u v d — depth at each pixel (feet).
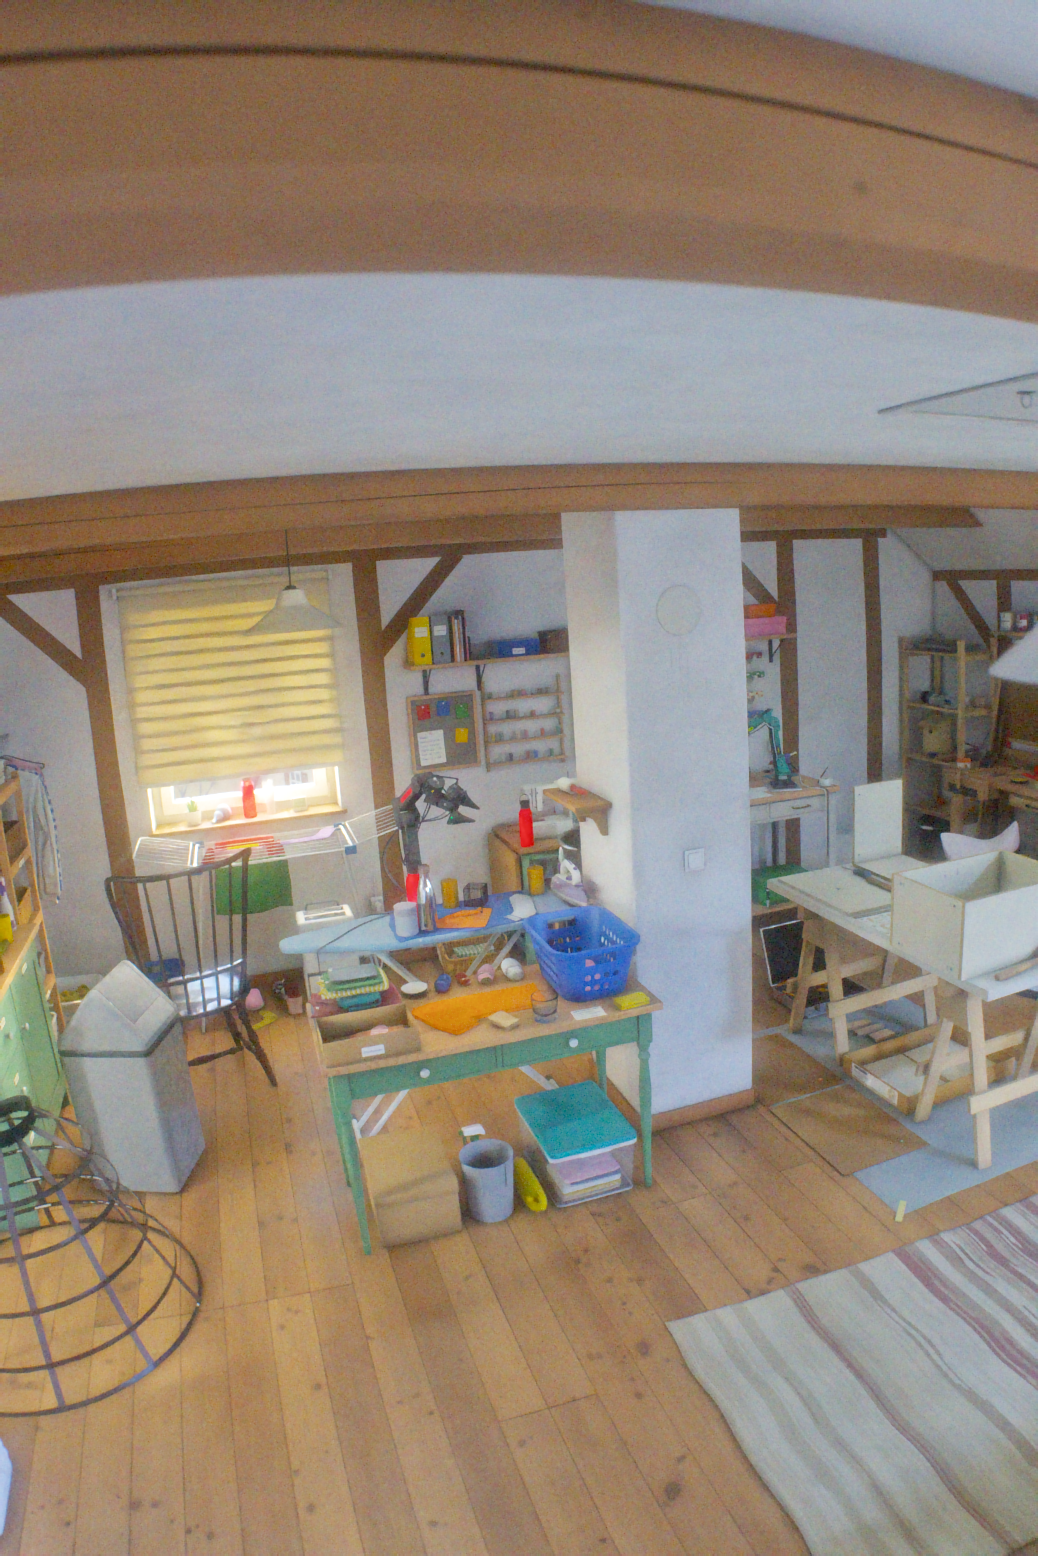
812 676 20.525
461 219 1.674
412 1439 7.332
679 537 11.081
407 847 12.221
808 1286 8.928
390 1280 9.516
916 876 11.308
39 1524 6.149
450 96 1.506
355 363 4.540
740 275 2.123
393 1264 9.782
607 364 4.984
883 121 1.781
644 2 1.583
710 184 1.684
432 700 17.920
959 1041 13.559
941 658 21.305
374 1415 7.617
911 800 21.913
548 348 4.549
